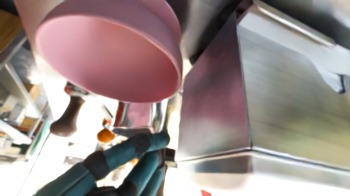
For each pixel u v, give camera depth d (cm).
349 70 13.6
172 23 15.2
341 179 8.5
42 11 15.9
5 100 141.3
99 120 48.1
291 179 7.3
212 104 11.1
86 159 9.5
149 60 18.9
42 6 15.4
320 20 13.4
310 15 13.2
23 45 129.6
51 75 27.1
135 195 9.2
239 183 7.6
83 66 17.7
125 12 9.8
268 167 7.1
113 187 9.2
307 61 12.4
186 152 13.1
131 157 10.5
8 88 131.2
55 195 7.9
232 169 7.9
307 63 12.2
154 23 10.8
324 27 14.0
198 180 11.2
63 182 8.3
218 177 8.9
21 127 335.7
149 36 10.1
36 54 22.3
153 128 21.8
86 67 18.0
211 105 11.2
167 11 14.2
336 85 12.9
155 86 19.6
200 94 13.5
